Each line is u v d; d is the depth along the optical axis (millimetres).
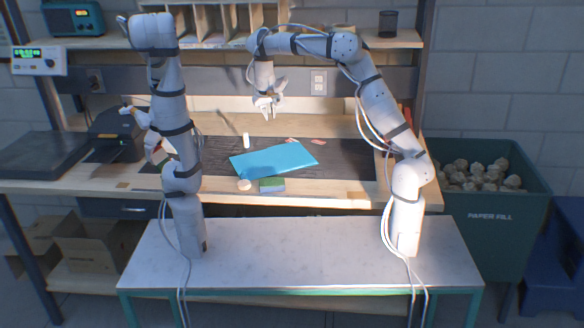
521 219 1745
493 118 2102
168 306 2254
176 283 1255
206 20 1867
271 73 1451
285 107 2202
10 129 2480
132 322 1328
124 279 1276
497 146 2095
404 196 1210
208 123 2129
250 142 1930
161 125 1108
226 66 1862
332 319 2146
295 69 1823
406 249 1304
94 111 2316
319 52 1260
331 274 1265
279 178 1601
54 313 2119
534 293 2033
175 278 1273
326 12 1936
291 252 1354
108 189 1631
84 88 1870
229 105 2234
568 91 1990
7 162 1698
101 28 1941
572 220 1991
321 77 1821
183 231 1288
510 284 1957
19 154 1754
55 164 1674
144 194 1613
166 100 1072
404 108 1841
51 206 2759
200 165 1219
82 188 1644
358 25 1948
